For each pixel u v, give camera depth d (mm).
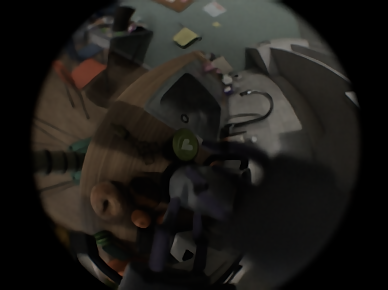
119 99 172
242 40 389
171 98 523
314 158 118
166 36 465
